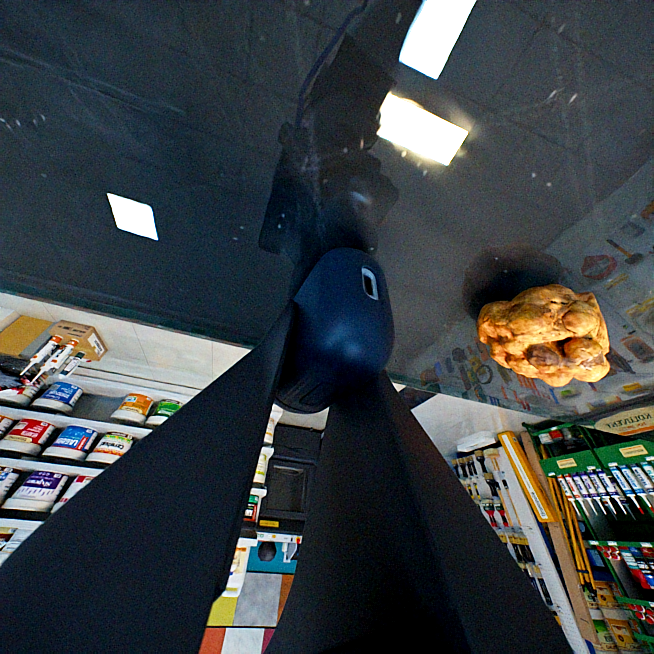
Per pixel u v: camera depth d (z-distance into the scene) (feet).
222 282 0.384
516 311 0.273
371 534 0.170
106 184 0.283
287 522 8.672
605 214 0.272
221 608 8.297
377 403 0.212
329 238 0.316
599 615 7.574
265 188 0.275
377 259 0.334
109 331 6.456
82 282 0.405
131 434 7.697
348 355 0.187
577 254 0.309
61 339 6.083
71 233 0.336
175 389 8.534
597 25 0.176
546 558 8.071
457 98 0.210
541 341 0.265
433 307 0.394
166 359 7.359
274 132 0.236
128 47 0.200
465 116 0.218
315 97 0.215
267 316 0.438
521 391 0.578
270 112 0.225
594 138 0.223
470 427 9.816
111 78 0.215
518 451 9.284
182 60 0.204
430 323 0.423
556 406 0.623
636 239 0.290
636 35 0.178
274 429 10.422
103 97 0.225
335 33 0.187
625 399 0.574
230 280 0.380
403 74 0.201
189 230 0.320
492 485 10.010
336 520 0.210
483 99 0.209
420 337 0.453
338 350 0.186
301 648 0.197
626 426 0.687
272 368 0.181
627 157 0.232
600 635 7.357
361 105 0.217
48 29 0.195
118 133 0.245
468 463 11.225
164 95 0.221
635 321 0.388
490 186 0.258
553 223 0.283
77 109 0.233
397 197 0.273
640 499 7.079
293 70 0.204
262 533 8.162
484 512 10.333
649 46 0.182
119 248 0.349
